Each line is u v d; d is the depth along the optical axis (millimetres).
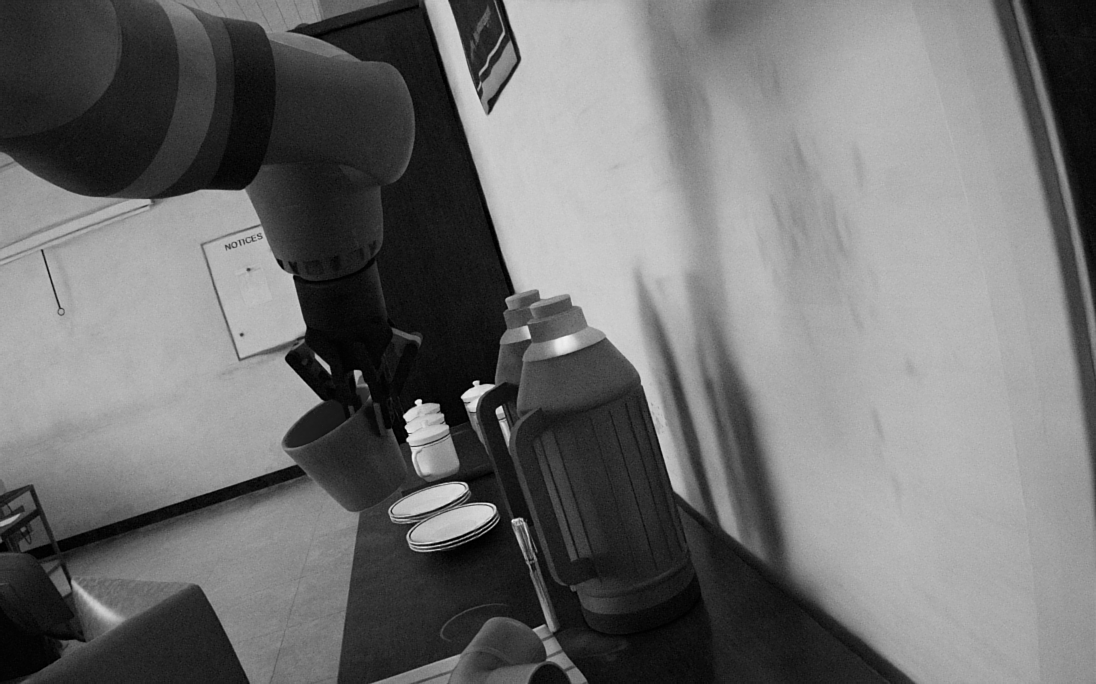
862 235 494
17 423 5785
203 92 475
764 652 710
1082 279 322
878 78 421
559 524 832
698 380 920
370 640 977
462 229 2186
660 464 825
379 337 752
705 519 1078
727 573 885
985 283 371
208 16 502
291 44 628
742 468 866
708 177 703
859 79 438
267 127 524
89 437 5901
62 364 5813
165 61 442
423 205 2163
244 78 505
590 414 779
